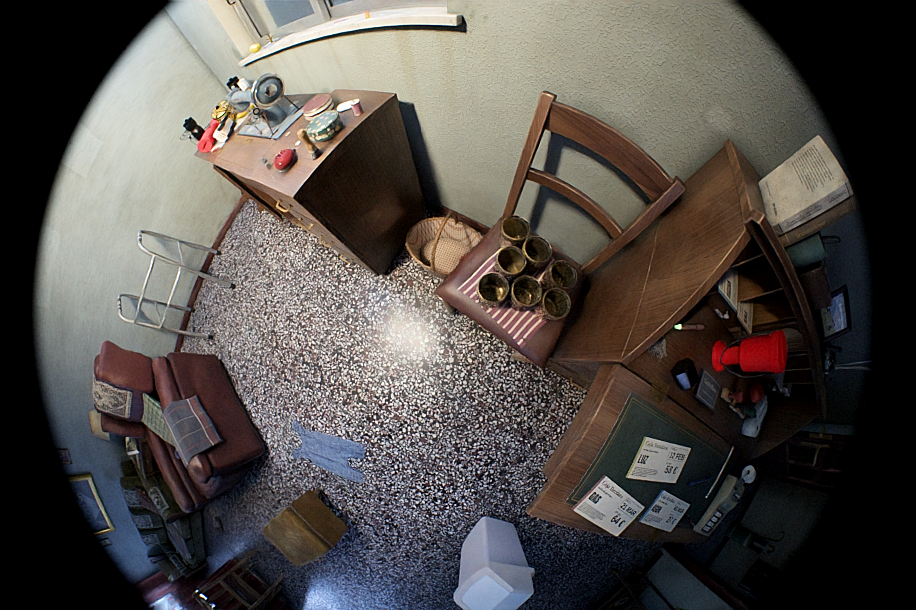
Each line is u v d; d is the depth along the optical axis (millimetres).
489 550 726
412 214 1118
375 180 728
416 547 989
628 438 370
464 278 728
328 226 657
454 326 1186
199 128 514
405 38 344
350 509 1042
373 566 958
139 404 484
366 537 1005
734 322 348
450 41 331
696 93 150
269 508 1032
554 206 770
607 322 527
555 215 812
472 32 289
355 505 1047
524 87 397
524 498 1026
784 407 228
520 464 1062
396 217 1002
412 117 670
